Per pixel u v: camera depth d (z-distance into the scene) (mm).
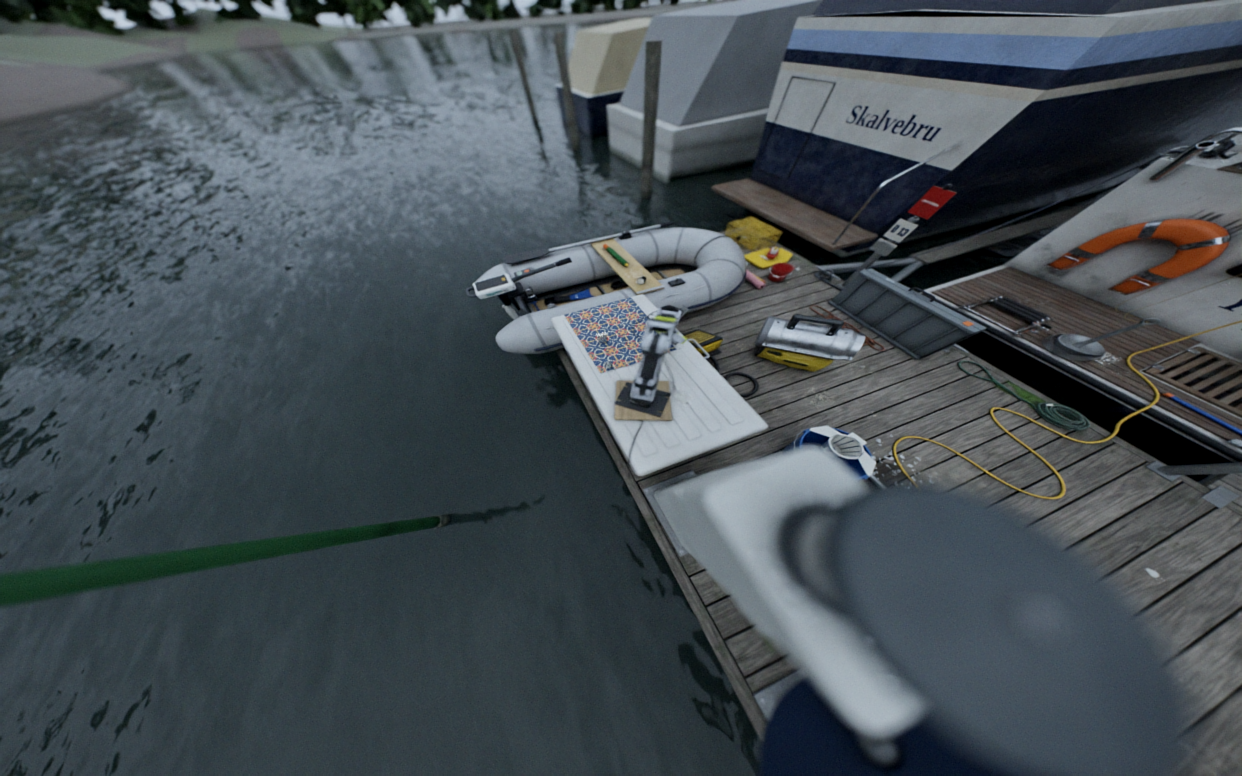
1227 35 1648
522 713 1212
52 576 530
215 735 1215
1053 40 1521
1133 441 1779
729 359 1798
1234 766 814
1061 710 160
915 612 189
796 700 615
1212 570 1074
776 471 407
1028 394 1552
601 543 1578
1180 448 1741
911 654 181
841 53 2276
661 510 1271
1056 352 1698
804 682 650
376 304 2989
